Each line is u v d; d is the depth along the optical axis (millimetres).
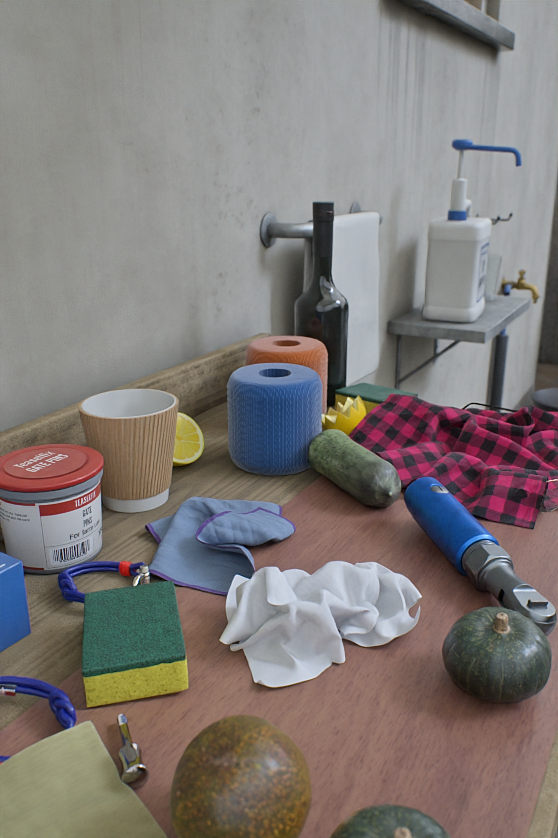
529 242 3171
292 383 847
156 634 528
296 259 1357
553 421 931
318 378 879
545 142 3139
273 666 540
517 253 2996
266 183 1224
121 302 959
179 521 723
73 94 833
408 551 707
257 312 1265
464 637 506
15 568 560
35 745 452
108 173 901
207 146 1067
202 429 1030
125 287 961
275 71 1194
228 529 696
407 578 601
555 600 628
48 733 482
